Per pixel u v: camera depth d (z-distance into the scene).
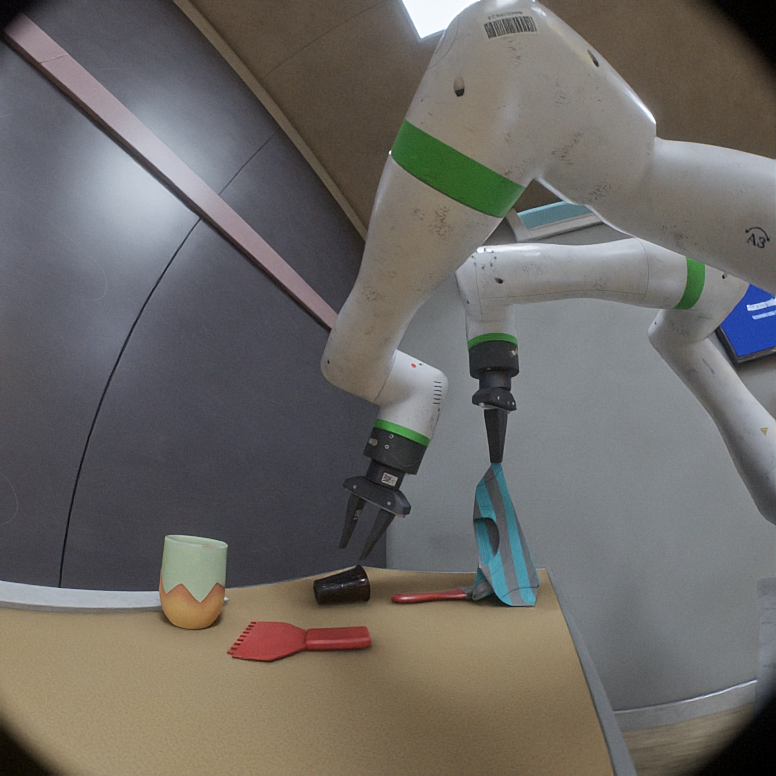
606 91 0.099
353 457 1.087
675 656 0.410
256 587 0.440
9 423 0.224
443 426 1.278
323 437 0.947
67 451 0.300
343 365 0.415
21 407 0.245
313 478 0.851
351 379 0.438
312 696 0.144
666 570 0.579
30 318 0.267
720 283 0.232
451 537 1.045
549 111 0.118
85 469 0.321
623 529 0.731
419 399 0.446
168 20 0.432
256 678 0.157
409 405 0.444
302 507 0.774
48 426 0.280
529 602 0.329
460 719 0.113
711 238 0.111
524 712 0.107
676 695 0.327
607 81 0.095
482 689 0.146
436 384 0.460
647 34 0.447
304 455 0.840
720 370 0.309
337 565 0.836
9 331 0.235
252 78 0.886
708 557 0.505
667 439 0.758
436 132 0.154
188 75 0.558
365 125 1.191
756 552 0.392
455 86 0.127
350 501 0.455
